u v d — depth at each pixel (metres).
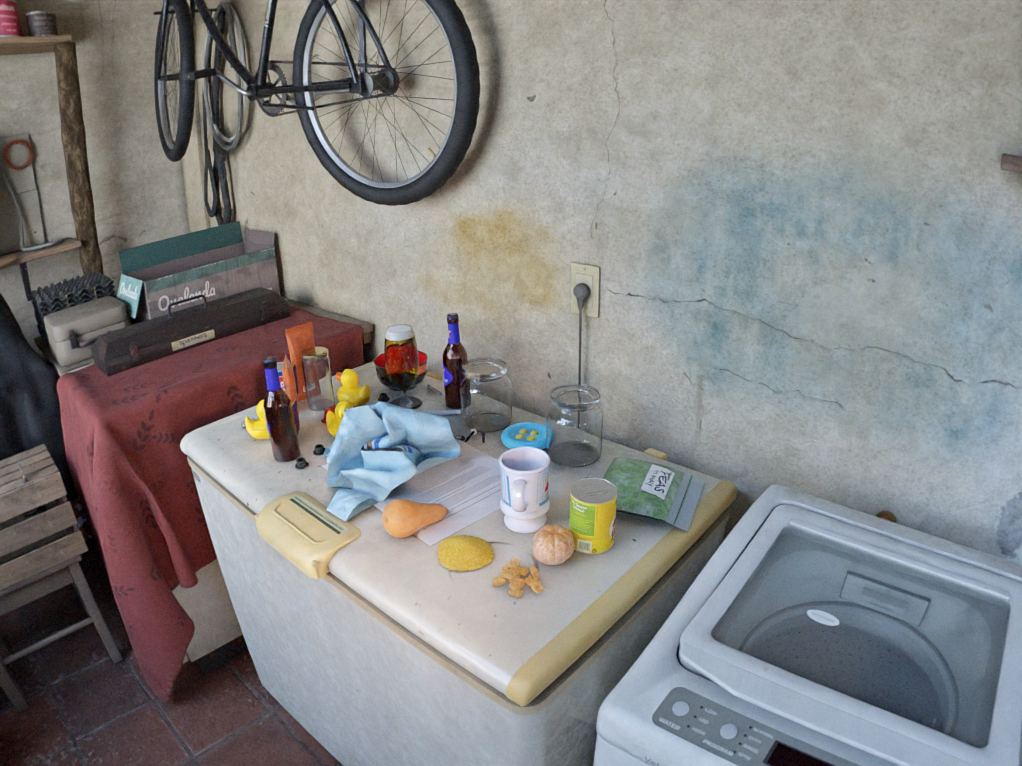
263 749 1.604
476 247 1.677
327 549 1.075
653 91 1.216
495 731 0.899
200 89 2.470
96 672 1.791
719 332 1.296
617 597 0.958
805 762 0.635
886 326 1.055
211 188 2.623
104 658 1.859
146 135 2.554
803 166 1.070
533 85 1.399
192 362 1.795
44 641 1.637
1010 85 0.777
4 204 2.125
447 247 1.748
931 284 0.975
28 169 2.165
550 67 1.353
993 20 0.762
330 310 2.234
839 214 1.054
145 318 2.024
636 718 0.743
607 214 1.386
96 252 2.341
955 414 1.004
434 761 1.099
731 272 1.237
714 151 1.177
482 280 1.699
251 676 1.867
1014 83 0.772
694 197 1.238
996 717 0.594
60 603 2.081
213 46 2.304
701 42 1.112
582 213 1.429
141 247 2.117
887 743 0.599
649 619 1.064
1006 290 0.881
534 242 1.545
